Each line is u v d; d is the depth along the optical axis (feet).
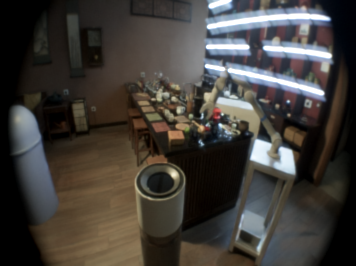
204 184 4.888
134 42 11.029
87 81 10.471
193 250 4.733
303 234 5.124
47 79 9.254
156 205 2.080
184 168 4.302
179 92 9.145
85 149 9.167
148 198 2.067
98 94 11.073
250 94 3.537
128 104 11.833
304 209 6.124
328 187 7.257
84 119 10.241
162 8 11.063
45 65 8.943
